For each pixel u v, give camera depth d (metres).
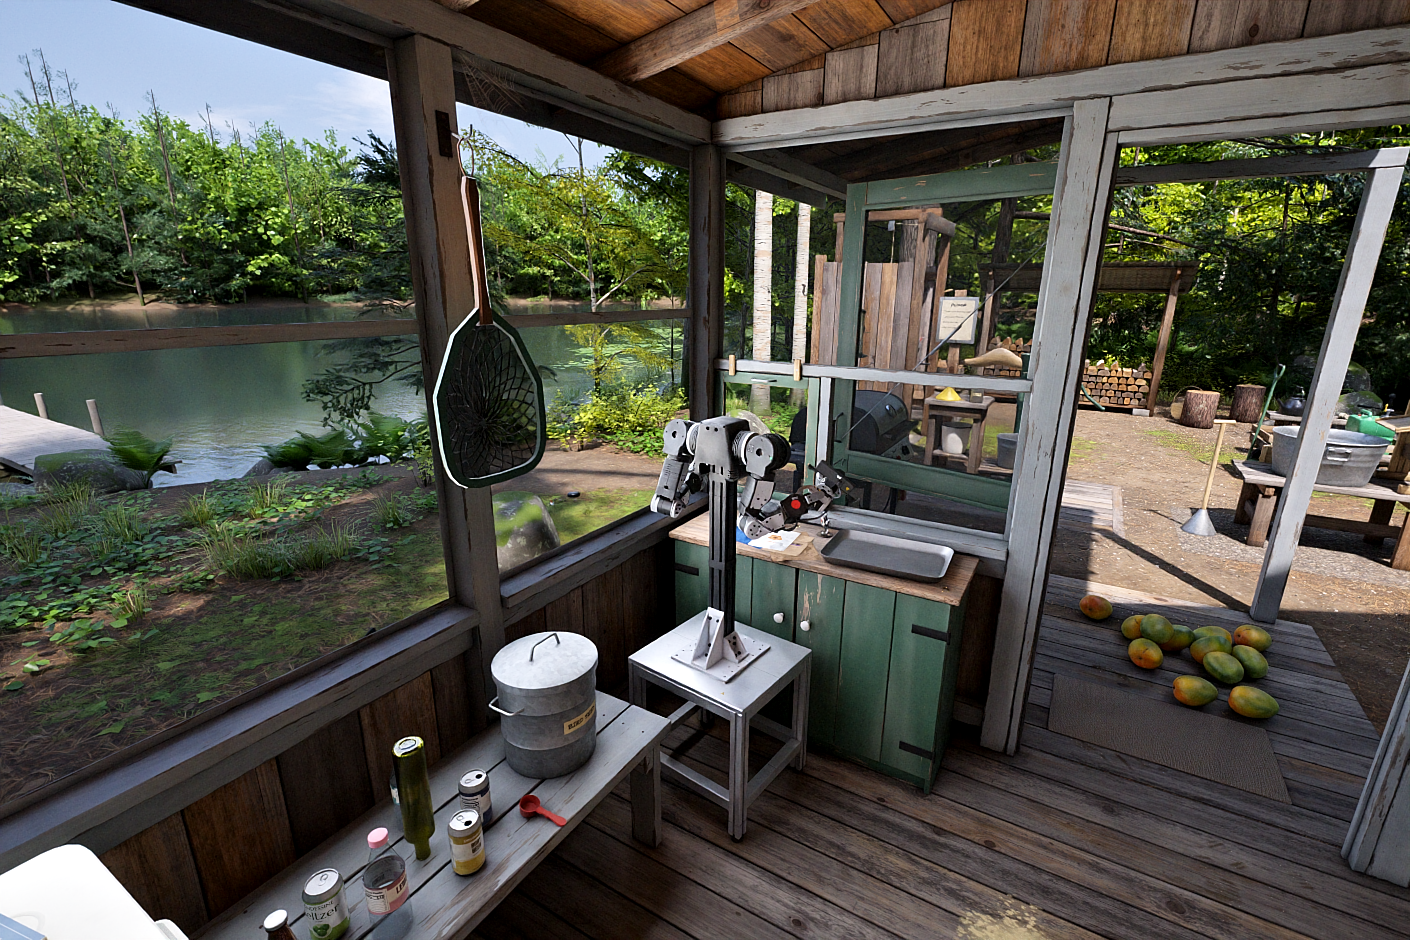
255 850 1.376
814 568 2.112
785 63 2.138
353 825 1.470
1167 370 11.421
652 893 1.774
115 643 2.980
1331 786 2.182
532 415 1.690
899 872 1.845
